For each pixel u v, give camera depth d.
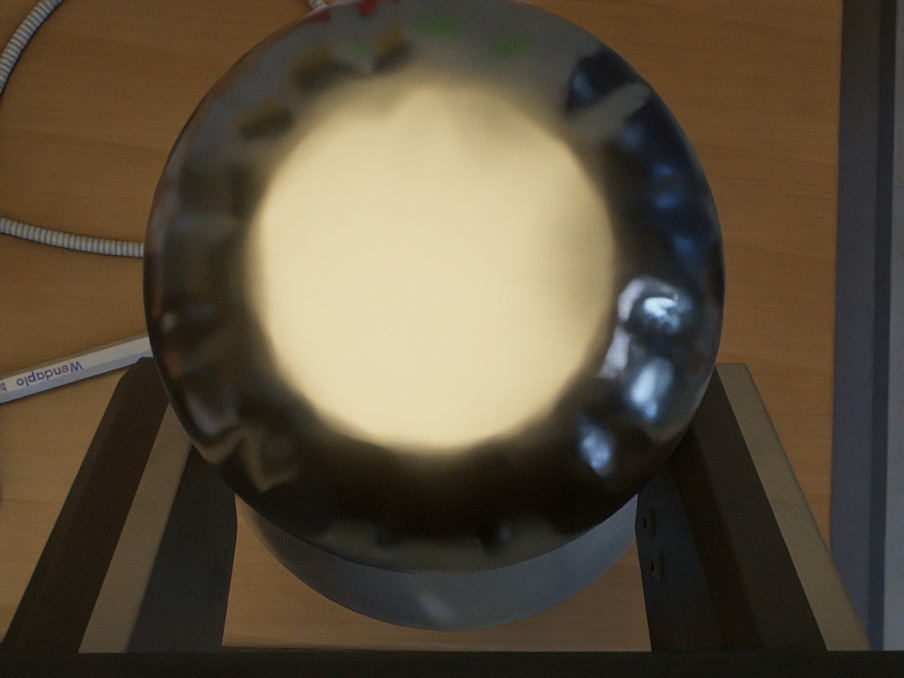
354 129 0.101
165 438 0.122
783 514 0.115
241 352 0.101
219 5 0.483
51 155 0.472
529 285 0.102
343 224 0.101
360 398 0.101
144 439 0.121
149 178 0.478
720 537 0.112
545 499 0.104
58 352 0.472
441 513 0.103
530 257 0.101
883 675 0.079
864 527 0.883
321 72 0.101
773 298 0.513
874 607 0.860
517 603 0.185
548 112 0.101
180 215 0.103
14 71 0.471
